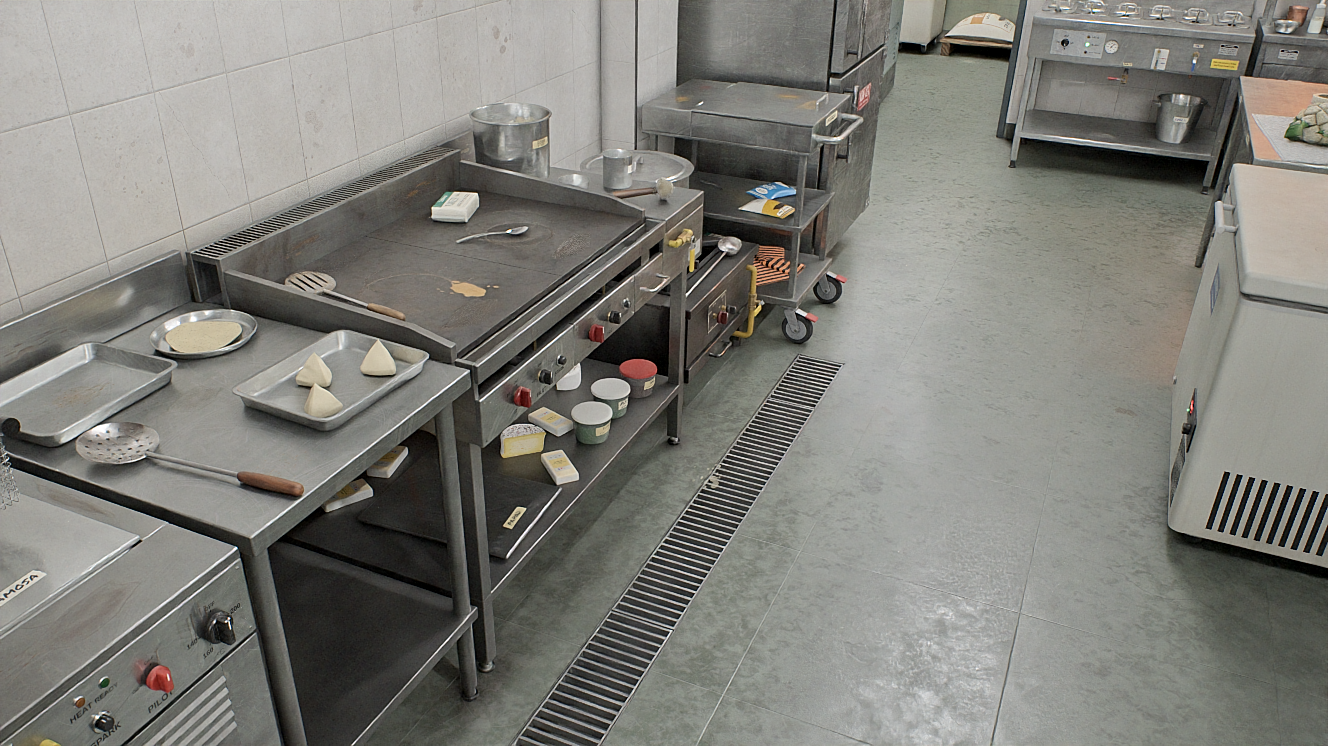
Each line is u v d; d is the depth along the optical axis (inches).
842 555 115.65
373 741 91.59
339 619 90.24
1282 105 160.03
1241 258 106.15
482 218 110.06
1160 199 225.00
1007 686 98.79
